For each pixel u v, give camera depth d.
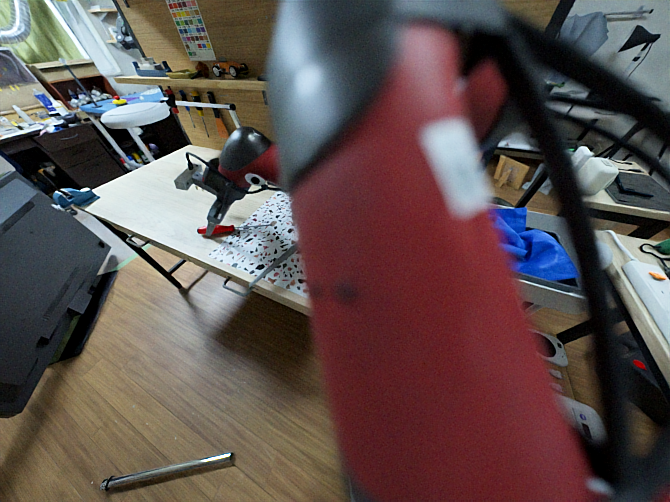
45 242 1.105
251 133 0.423
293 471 0.770
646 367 0.801
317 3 0.071
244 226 0.657
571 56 0.084
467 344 0.057
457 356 0.057
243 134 0.416
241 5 0.637
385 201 0.063
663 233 1.478
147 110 0.474
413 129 0.062
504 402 0.057
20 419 0.917
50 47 2.037
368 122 0.065
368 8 0.065
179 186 0.482
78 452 0.834
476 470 0.056
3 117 1.684
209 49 0.773
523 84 0.076
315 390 0.938
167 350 1.089
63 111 1.779
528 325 0.064
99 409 0.928
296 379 0.971
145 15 0.788
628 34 1.414
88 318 1.215
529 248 0.561
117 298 1.324
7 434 0.883
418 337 0.060
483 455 0.056
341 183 0.070
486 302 0.058
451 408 0.058
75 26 2.219
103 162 2.065
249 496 0.734
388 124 0.063
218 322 1.181
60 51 2.066
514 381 0.058
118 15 1.563
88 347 1.119
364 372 0.069
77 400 0.956
